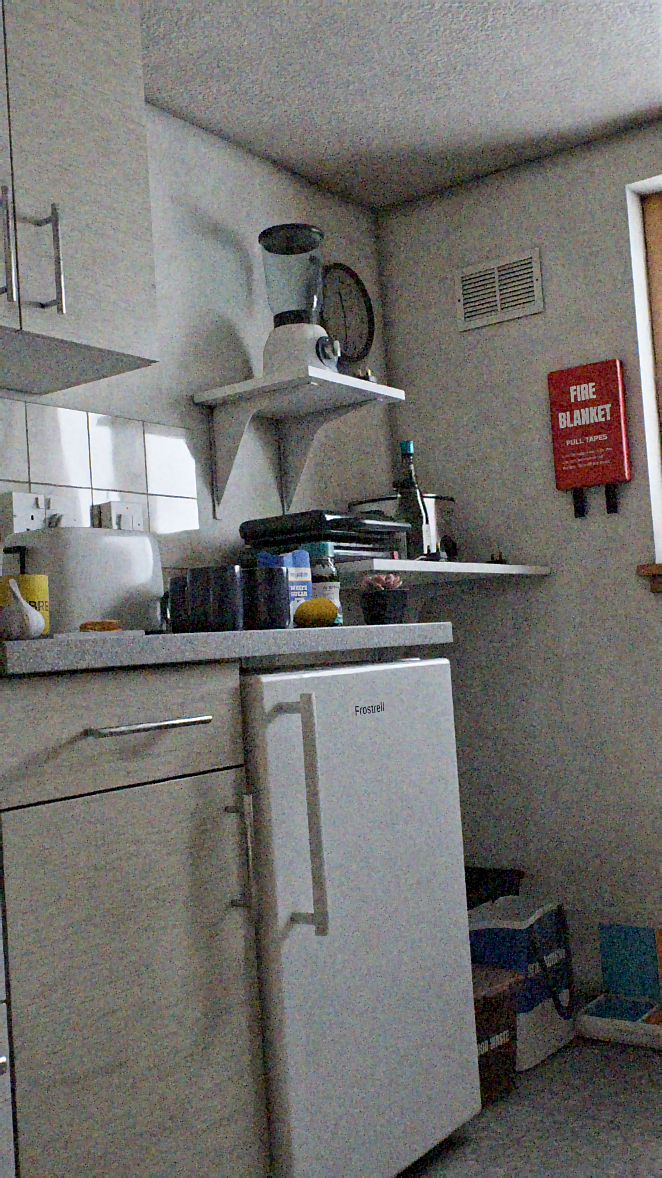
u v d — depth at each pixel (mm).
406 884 1903
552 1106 2149
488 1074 2172
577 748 2804
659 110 2637
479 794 2962
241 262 2654
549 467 2846
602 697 2766
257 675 1653
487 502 2947
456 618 3001
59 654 1347
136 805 1461
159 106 2459
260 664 2515
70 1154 1333
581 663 2798
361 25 2191
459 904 2035
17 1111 1278
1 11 1745
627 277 2728
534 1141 2006
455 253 3000
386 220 3125
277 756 1658
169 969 1484
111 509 2210
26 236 1749
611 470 2710
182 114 2502
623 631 2735
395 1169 1811
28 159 1764
